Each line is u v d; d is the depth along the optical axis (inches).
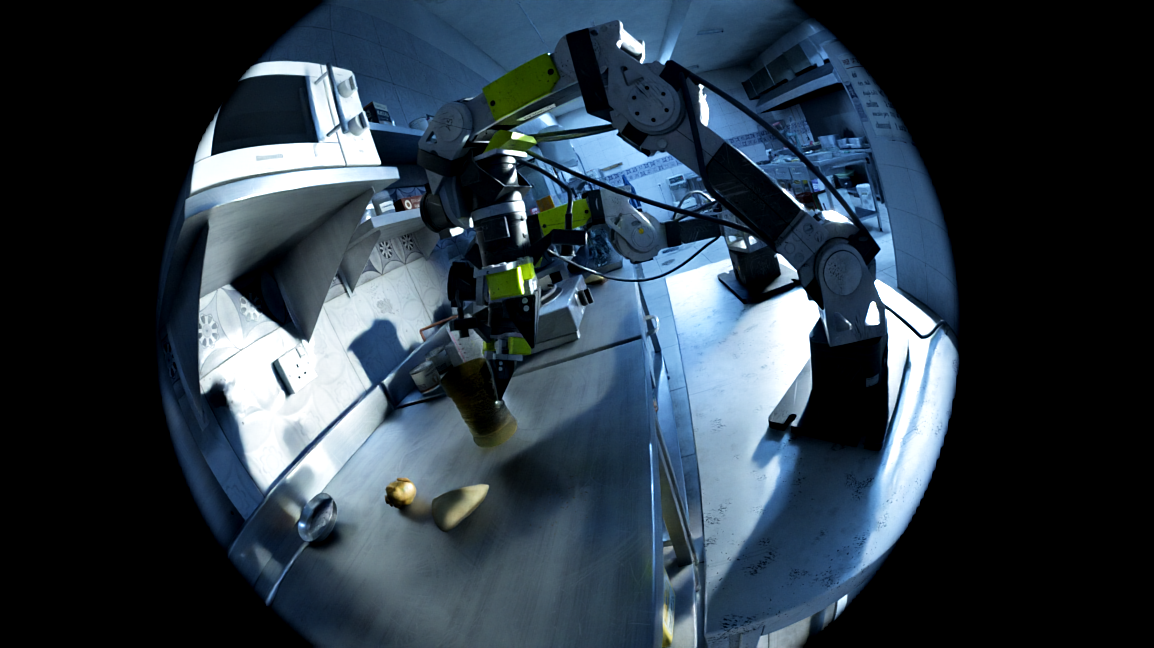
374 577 13.45
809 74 149.32
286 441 24.54
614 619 8.93
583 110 312.20
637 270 205.01
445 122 13.01
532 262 15.49
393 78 56.76
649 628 8.13
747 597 6.55
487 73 128.39
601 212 21.62
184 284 11.93
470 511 16.15
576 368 28.25
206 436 16.29
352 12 42.38
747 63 260.09
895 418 8.46
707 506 10.25
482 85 115.54
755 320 20.08
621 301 39.34
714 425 13.76
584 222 21.99
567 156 168.83
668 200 330.59
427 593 12.04
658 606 9.25
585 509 14.46
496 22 111.51
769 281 23.35
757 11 125.27
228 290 22.04
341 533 17.56
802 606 5.28
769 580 6.67
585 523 13.68
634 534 12.19
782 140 8.52
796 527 7.74
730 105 285.23
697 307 25.50
